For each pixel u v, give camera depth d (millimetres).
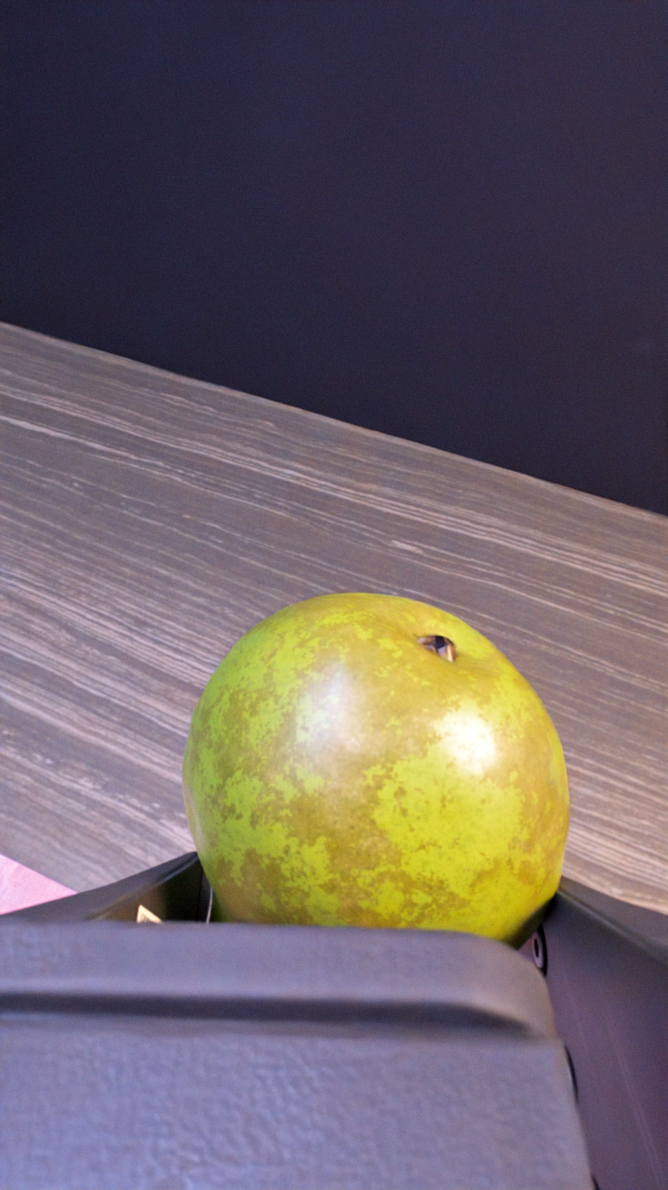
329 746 104
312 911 105
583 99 473
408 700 106
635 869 452
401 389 666
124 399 733
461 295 588
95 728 506
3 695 521
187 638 554
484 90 492
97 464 673
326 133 549
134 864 449
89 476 663
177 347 738
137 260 690
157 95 582
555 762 114
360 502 647
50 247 721
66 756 493
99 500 644
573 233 526
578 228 523
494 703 110
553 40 460
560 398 611
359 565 602
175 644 550
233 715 112
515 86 483
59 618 564
